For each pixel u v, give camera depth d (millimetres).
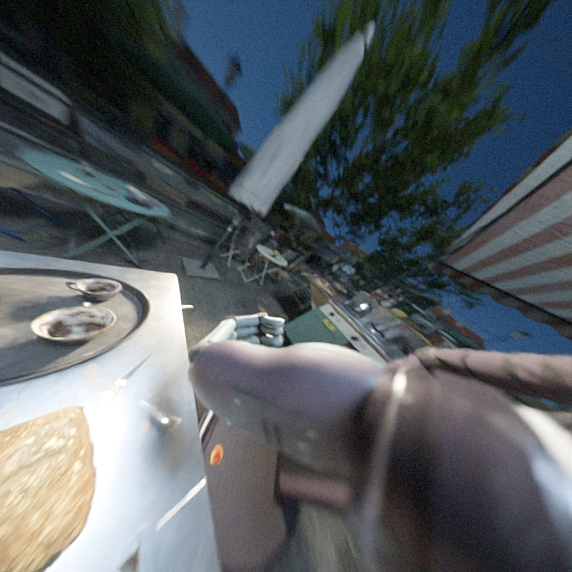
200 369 71
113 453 194
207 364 70
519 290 1244
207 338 98
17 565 108
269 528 498
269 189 1132
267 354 66
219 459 553
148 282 436
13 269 270
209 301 1493
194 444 241
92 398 219
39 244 982
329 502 458
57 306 274
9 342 213
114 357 267
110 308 322
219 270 2103
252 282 2424
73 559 141
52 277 305
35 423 158
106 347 262
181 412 262
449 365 360
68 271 319
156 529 172
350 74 821
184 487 205
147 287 421
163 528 176
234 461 572
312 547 654
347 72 809
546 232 776
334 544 699
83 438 167
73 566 139
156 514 179
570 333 1165
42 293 276
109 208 1743
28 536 114
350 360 53
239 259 2899
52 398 200
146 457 206
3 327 220
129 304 352
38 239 1003
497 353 291
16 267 272
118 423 215
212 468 528
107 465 186
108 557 149
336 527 748
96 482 174
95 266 380
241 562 424
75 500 139
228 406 62
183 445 234
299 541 646
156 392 263
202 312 1330
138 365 275
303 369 52
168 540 172
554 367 209
